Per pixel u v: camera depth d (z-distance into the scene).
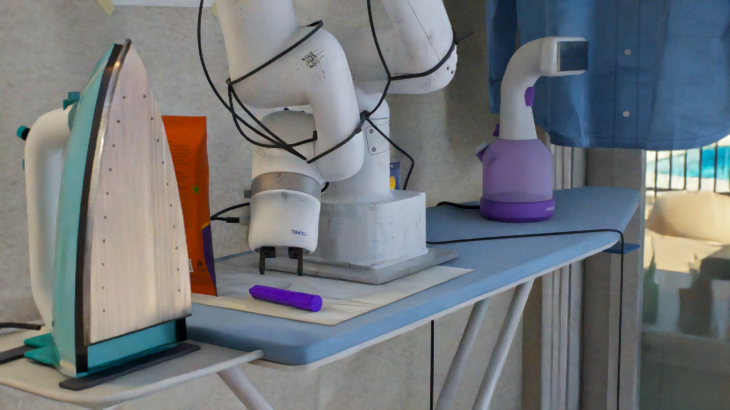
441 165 1.954
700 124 1.656
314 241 1.153
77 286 0.913
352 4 1.694
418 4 1.156
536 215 1.627
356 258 1.281
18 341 1.054
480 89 2.048
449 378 1.621
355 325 1.054
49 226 1.005
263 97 1.136
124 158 0.920
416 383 1.945
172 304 0.981
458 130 1.993
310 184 1.158
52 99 1.236
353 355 1.774
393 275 1.241
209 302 1.146
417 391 1.950
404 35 1.174
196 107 1.429
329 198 1.305
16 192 1.206
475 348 2.116
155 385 0.892
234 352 1.011
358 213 1.273
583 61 1.618
